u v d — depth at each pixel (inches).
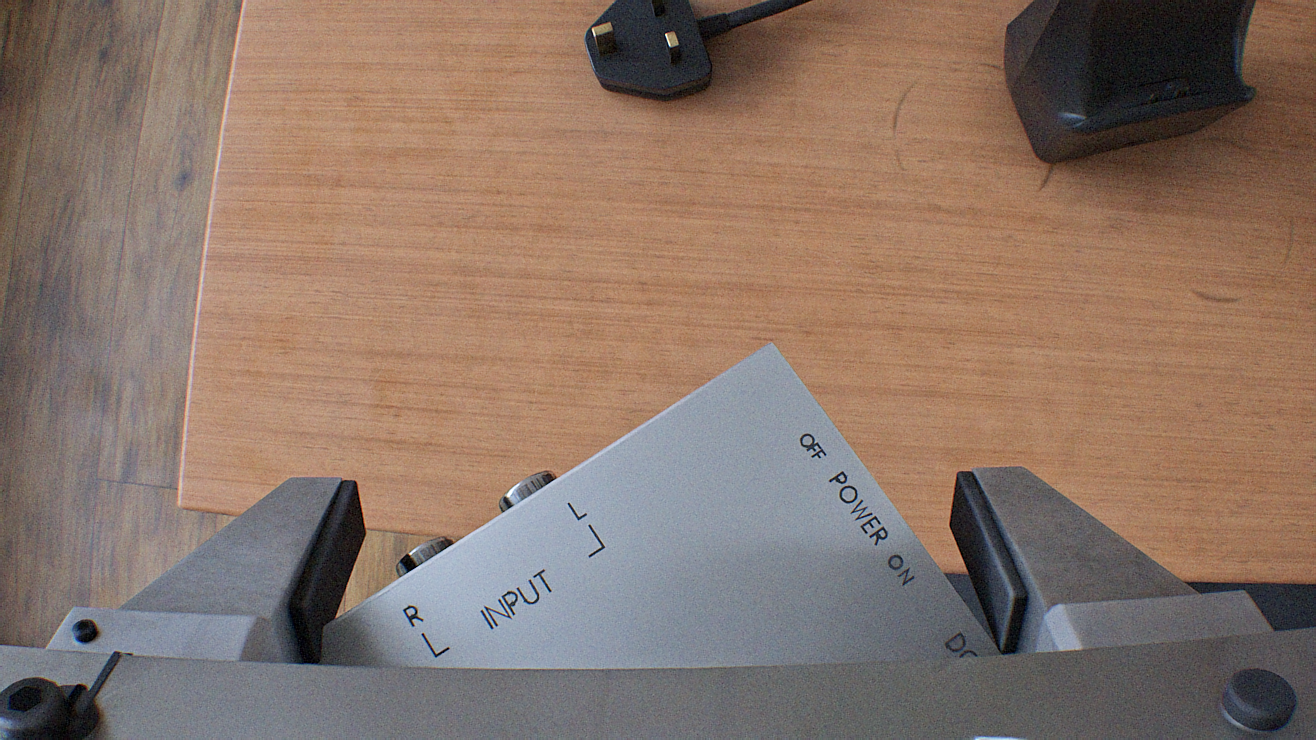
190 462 17.75
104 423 47.49
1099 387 17.10
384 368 17.74
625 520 4.82
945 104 17.73
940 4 17.93
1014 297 17.33
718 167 17.81
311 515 5.02
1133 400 17.05
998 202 17.51
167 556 46.67
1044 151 16.81
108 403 47.58
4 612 46.80
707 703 3.23
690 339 17.53
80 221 48.64
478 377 17.65
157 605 4.30
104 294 48.16
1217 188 17.34
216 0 49.47
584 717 3.18
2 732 2.83
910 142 17.69
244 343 17.92
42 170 49.06
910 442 17.17
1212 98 15.04
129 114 49.08
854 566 4.72
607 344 17.59
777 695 3.25
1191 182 17.37
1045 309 17.28
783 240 17.63
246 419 17.78
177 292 47.96
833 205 17.65
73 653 3.37
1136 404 17.04
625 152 17.92
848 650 4.60
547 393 17.56
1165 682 3.20
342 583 5.04
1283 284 17.10
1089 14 14.20
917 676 3.30
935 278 17.43
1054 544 4.67
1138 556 4.54
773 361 5.05
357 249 17.99
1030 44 15.42
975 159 17.61
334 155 18.19
